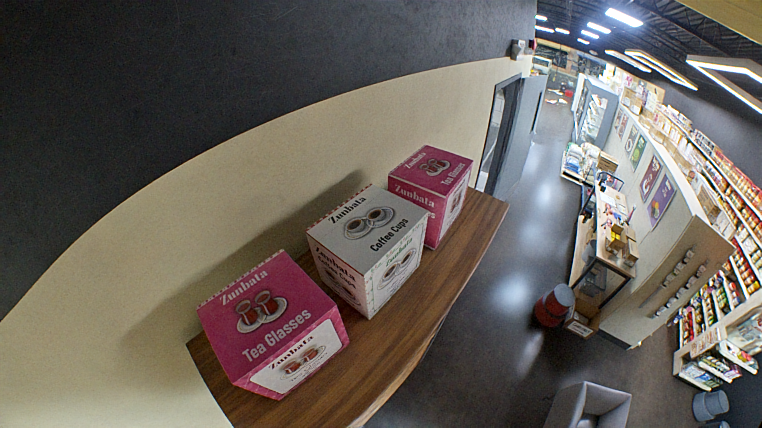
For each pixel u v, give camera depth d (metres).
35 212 0.122
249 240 0.532
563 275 2.546
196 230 0.416
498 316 2.301
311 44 0.440
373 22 0.526
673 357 0.932
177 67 0.273
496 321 2.260
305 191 0.612
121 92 0.215
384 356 0.444
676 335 1.123
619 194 2.400
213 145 0.384
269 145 0.478
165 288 0.388
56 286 0.164
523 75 2.310
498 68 1.441
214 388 0.366
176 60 0.266
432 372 1.940
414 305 0.532
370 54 0.572
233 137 0.409
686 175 1.132
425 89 0.838
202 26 0.269
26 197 0.101
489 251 3.006
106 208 0.252
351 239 0.448
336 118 0.588
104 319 0.266
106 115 0.208
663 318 1.019
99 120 0.200
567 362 1.694
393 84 0.693
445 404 1.677
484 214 0.747
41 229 0.135
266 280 0.383
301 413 0.350
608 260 1.657
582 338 1.842
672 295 0.924
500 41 1.294
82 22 0.098
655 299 1.113
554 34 9.417
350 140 0.660
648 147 1.783
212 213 0.433
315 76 0.487
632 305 1.364
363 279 0.399
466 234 0.688
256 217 0.525
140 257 0.328
